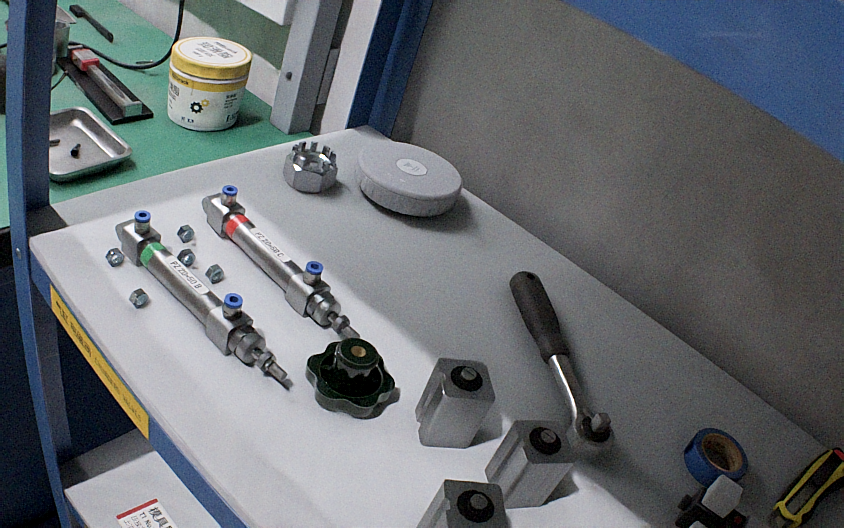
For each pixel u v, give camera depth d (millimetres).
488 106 728
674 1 141
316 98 864
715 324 625
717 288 614
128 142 748
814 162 518
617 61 617
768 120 537
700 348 642
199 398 416
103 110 777
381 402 456
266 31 923
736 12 132
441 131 779
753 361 606
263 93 964
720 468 464
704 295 625
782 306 573
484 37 705
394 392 472
